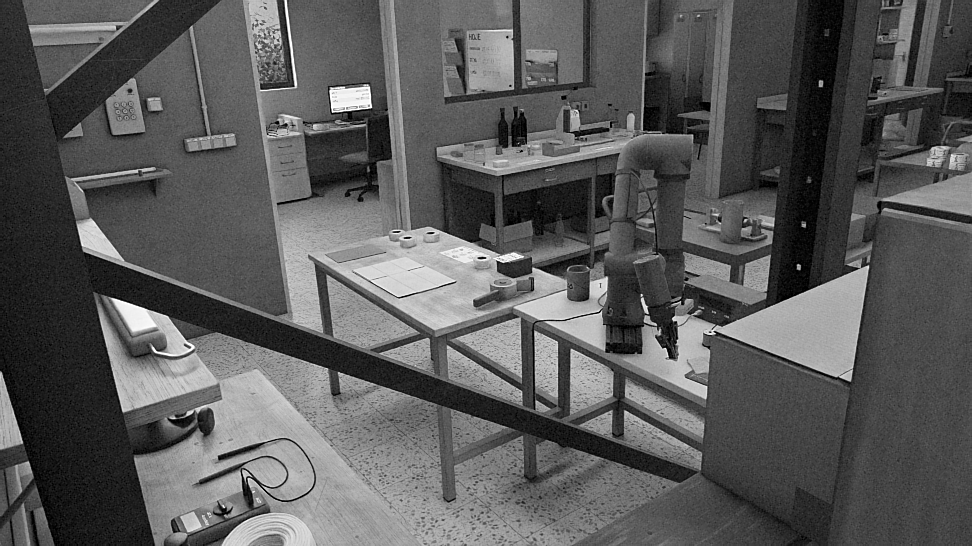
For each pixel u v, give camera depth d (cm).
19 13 43.5
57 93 48.6
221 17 409.9
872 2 98.3
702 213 362.6
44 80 368.1
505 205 568.4
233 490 153.4
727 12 668.6
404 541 136.4
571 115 537.6
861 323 19.1
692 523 80.3
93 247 130.4
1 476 111.3
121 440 53.9
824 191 106.2
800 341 78.5
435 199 528.2
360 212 729.5
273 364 410.3
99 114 386.7
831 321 83.2
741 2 671.0
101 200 398.3
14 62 44.0
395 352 419.2
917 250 17.4
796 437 75.6
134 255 416.0
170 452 168.1
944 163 450.3
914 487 18.8
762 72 717.5
